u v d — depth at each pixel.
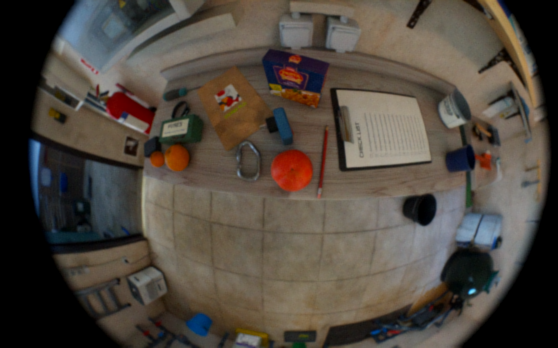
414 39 0.239
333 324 0.815
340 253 1.051
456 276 0.507
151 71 0.376
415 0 0.131
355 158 0.335
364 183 0.325
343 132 0.339
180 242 1.101
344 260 1.031
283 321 0.863
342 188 0.326
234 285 0.995
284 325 0.843
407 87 0.383
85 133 0.429
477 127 0.389
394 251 1.003
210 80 0.401
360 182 0.326
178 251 1.074
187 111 0.385
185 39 0.230
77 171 0.989
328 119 0.365
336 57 0.365
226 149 0.355
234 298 0.951
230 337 0.745
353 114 0.361
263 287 0.992
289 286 0.990
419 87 0.384
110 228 1.085
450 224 0.973
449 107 0.295
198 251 1.083
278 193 0.330
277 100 0.383
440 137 0.339
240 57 0.378
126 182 1.270
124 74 0.327
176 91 0.385
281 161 0.272
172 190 1.230
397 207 1.108
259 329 0.821
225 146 0.357
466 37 0.123
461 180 0.298
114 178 1.294
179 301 0.880
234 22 0.215
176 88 0.422
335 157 0.343
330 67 0.404
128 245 0.768
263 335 0.758
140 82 0.416
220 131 0.369
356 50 0.345
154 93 0.525
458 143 0.329
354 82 0.389
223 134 0.366
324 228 1.114
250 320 0.864
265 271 1.036
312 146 0.351
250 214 1.165
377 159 0.332
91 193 1.247
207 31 0.225
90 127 0.485
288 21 0.246
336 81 0.391
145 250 0.999
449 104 0.293
